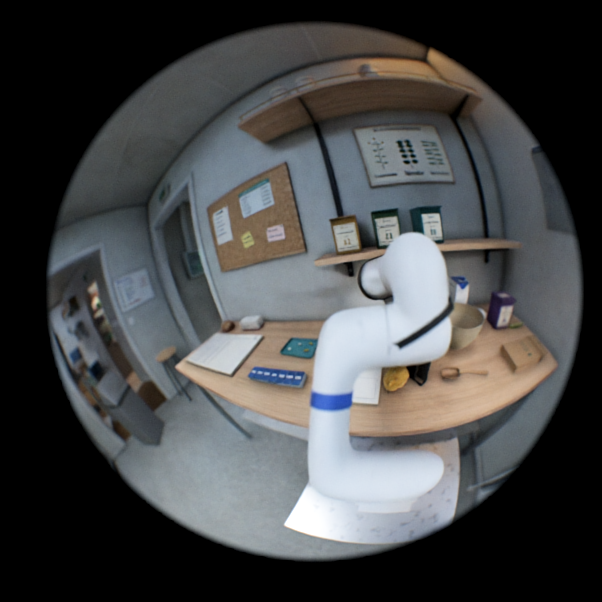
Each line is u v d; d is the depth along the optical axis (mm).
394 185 514
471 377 261
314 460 108
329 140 506
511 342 232
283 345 687
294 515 99
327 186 599
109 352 1077
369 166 506
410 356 144
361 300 743
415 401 291
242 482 468
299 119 427
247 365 584
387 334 152
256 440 857
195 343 1627
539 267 162
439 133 321
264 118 371
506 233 349
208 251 937
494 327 350
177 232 1627
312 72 297
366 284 284
